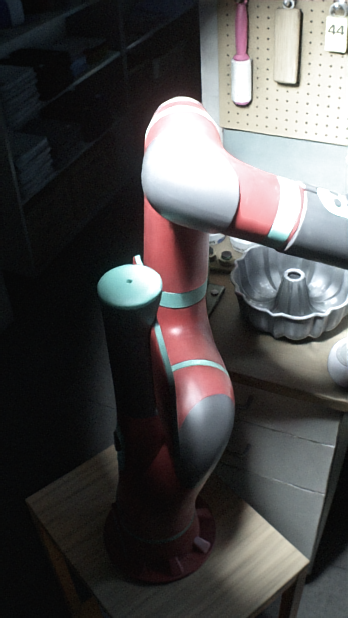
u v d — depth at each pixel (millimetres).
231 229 742
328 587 1608
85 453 2066
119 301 754
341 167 1530
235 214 727
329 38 1313
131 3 3763
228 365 1205
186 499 929
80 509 1159
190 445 891
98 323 2620
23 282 2827
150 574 1028
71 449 2083
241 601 984
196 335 1018
